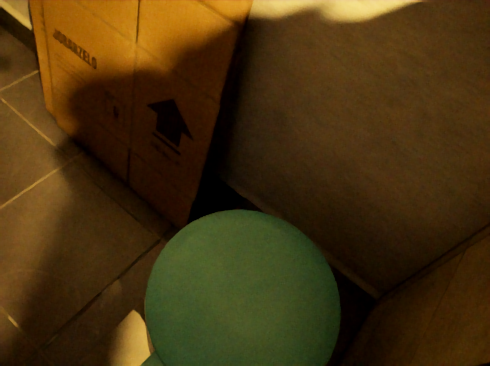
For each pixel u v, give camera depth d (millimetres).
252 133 702
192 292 422
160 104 692
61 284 782
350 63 484
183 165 744
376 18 428
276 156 698
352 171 598
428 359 378
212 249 453
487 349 299
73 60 792
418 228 583
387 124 504
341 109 537
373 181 583
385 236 642
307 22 487
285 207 783
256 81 612
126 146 835
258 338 405
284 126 635
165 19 582
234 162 802
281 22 512
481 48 380
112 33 673
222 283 431
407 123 484
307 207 734
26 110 1001
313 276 455
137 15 616
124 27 646
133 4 606
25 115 992
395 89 466
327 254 786
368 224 651
